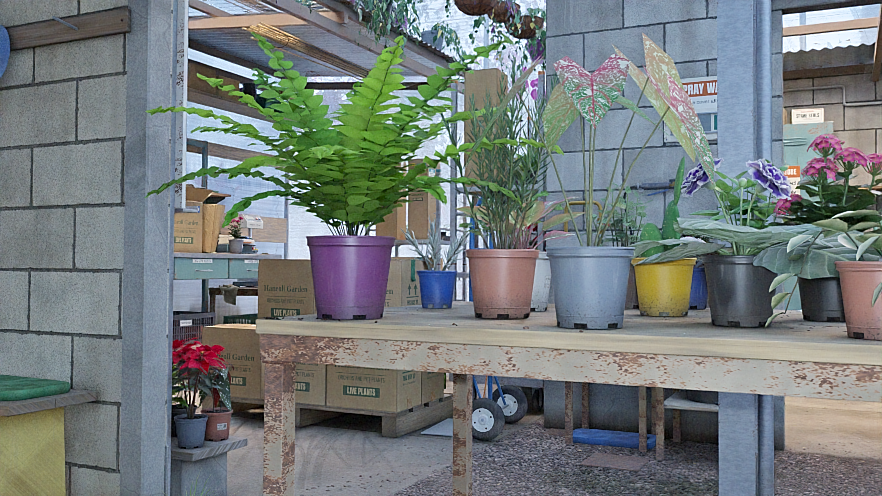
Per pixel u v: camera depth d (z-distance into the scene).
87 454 2.524
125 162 2.485
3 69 2.651
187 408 2.734
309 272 4.174
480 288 1.289
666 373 0.986
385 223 6.956
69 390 2.445
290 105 1.145
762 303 1.133
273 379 1.241
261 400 4.264
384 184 1.243
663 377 0.988
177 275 5.590
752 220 1.488
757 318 1.134
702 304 1.597
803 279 1.289
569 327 1.091
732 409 2.700
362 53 6.696
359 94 1.224
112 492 2.475
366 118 1.212
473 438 3.921
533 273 1.302
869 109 5.829
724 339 0.955
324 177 1.210
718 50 2.751
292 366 1.256
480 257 1.281
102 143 2.534
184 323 5.890
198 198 5.845
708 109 3.885
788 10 3.784
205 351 2.690
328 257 1.231
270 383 1.243
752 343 0.942
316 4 5.639
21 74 2.703
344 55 6.852
